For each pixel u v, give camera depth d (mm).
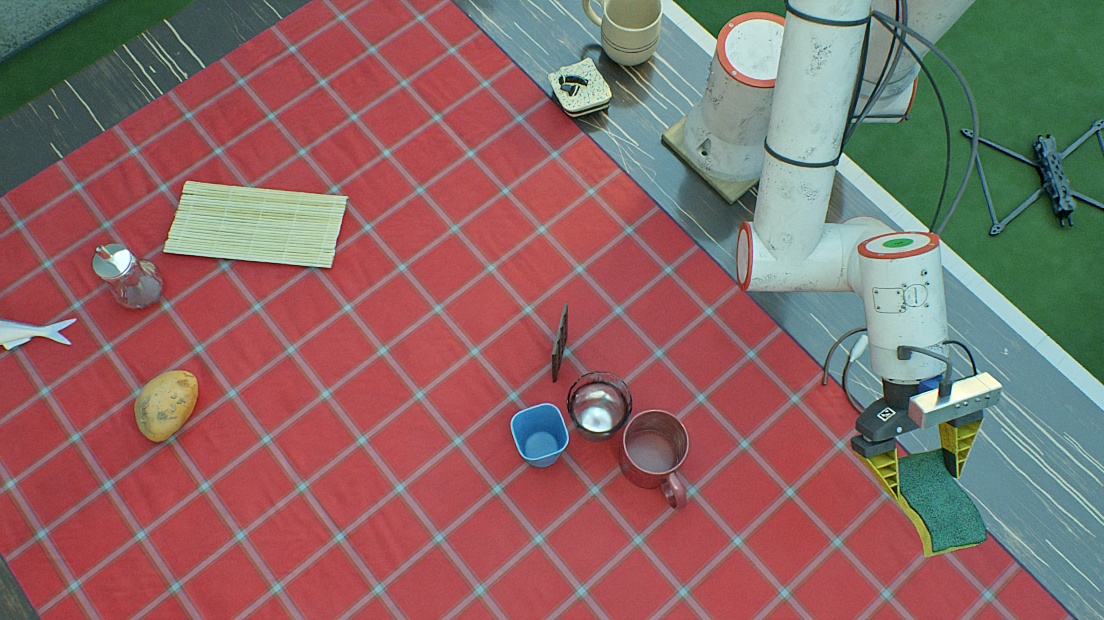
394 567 1146
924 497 994
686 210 1336
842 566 1147
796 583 1139
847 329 1267
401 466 1193
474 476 1189
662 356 1251
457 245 1313
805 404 1226
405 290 1287
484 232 1321
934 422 899
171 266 1300
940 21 960
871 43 1056
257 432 1210
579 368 1244
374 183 1351
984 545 1157
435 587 1137
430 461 1196
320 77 1421
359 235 1319
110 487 1182
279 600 1131
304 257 1293
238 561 1148
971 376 995
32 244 1312
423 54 1437
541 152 1371
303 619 1122
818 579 1141
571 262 1303
